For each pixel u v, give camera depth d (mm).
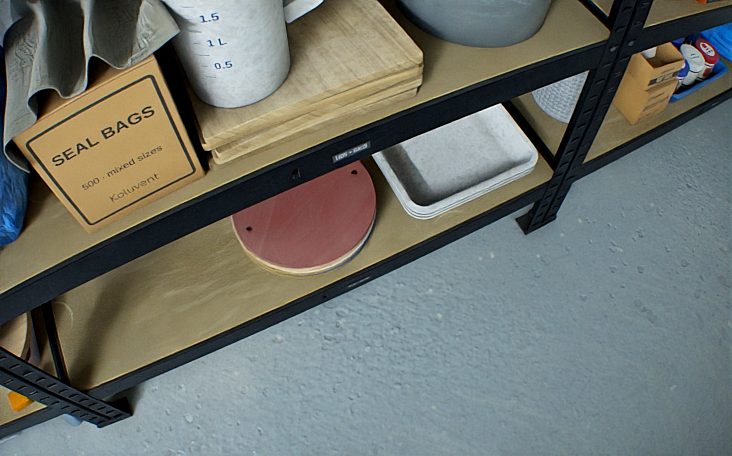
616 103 1081
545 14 649
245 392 1036
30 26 464
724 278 1090
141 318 904
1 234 525
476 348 1060
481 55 653
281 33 510
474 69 642
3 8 644
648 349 1029
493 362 1045
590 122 857
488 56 653
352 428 997
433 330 1083
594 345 1045
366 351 1069
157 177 541
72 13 464
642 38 698
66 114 411
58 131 420
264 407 1021
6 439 857
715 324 1038
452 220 970
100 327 897
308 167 611
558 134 1054
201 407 1022
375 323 1095
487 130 1036
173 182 561
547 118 1074
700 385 975
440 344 1068
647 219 1177
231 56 481
